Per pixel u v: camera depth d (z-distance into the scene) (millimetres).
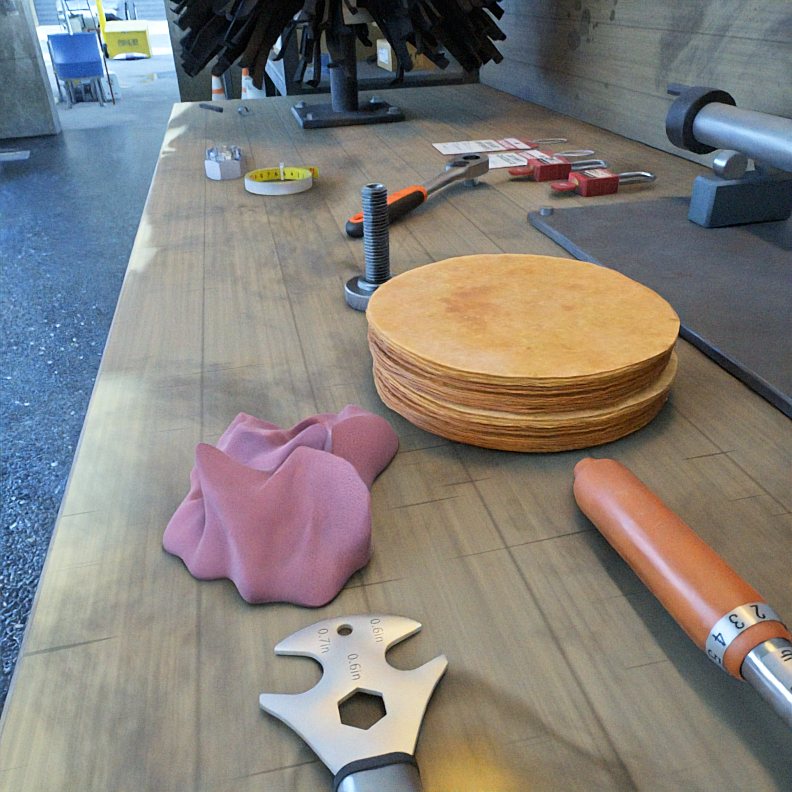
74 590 298
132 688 255
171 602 290
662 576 262
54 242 3612
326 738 228
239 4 1105
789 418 392
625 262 579
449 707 245
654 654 261
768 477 348
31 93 6049
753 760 225
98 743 237
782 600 281
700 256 586
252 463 330
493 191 816
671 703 243
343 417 360
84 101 7949
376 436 356
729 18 803
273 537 293
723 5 809
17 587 1538
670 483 346
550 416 359
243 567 282
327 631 271
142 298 572
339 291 571
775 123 590
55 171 5006
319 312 537
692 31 868
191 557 303
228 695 251
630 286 446
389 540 318
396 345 384
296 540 296
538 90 1315
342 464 303
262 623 279
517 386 351
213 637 274
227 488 295
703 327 471
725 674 252
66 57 7283
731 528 317
